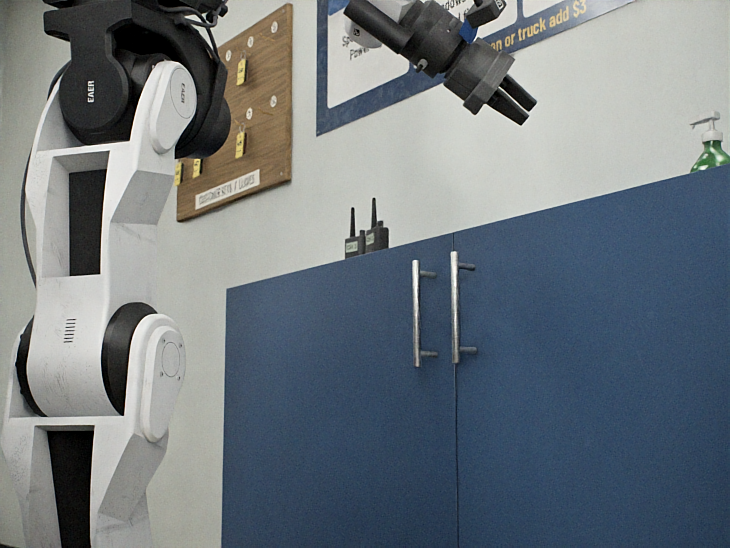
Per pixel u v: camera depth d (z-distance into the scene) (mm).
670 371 1267
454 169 2202
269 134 2820
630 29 1843
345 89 2569
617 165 1838
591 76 1908
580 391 1382
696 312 1245
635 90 1821
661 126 1767
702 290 1241
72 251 1297
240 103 2973
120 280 1238
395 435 1696
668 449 1259
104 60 1283
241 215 2949
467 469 1548
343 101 2571
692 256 1257
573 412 1388
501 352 1512
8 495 4393
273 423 2009
